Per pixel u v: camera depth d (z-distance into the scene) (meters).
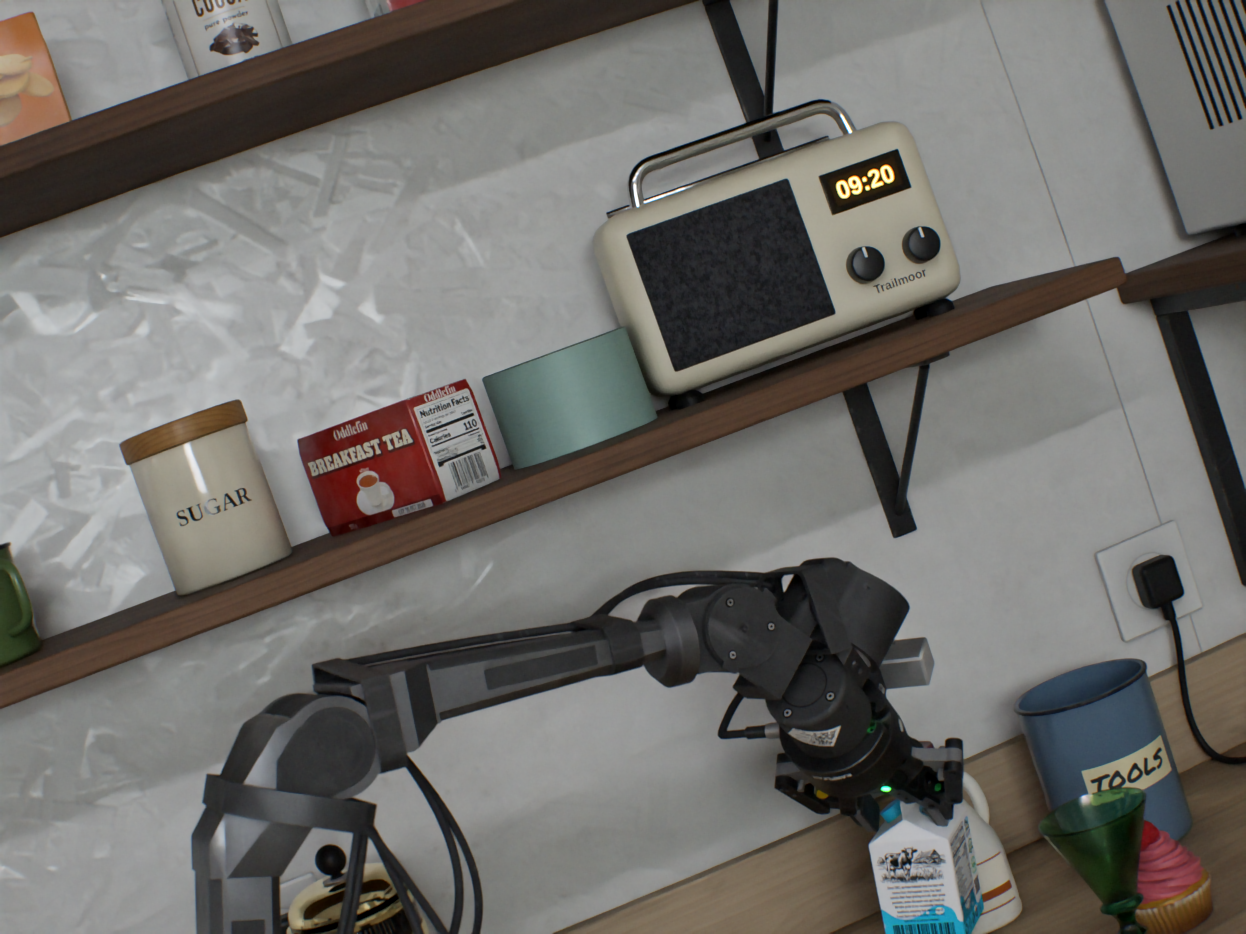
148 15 1.537
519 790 1.592
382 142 1.575
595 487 1.608
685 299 1.476
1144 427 1.710
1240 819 1.526
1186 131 1.617
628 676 1.612
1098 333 1.702
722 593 1.212
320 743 1.082
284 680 1.554
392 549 1.324
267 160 1.556
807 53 1.650
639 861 1.612
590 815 1.604
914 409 1.522
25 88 1.382
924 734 1.664
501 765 1.589
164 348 1.537
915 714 1.663
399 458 1.393
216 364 1.546
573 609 1.603
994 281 1.682
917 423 1.537
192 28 1.397
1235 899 1.368
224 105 1.322
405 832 1.572
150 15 1.537
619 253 1.474
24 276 1.515
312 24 1.564
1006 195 1.686
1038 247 1.691
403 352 1.577
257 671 1.549
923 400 1.514
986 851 1.489
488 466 1.413
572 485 1.350
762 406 1.379
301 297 1.560
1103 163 1.706
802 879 1.622
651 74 1.622
